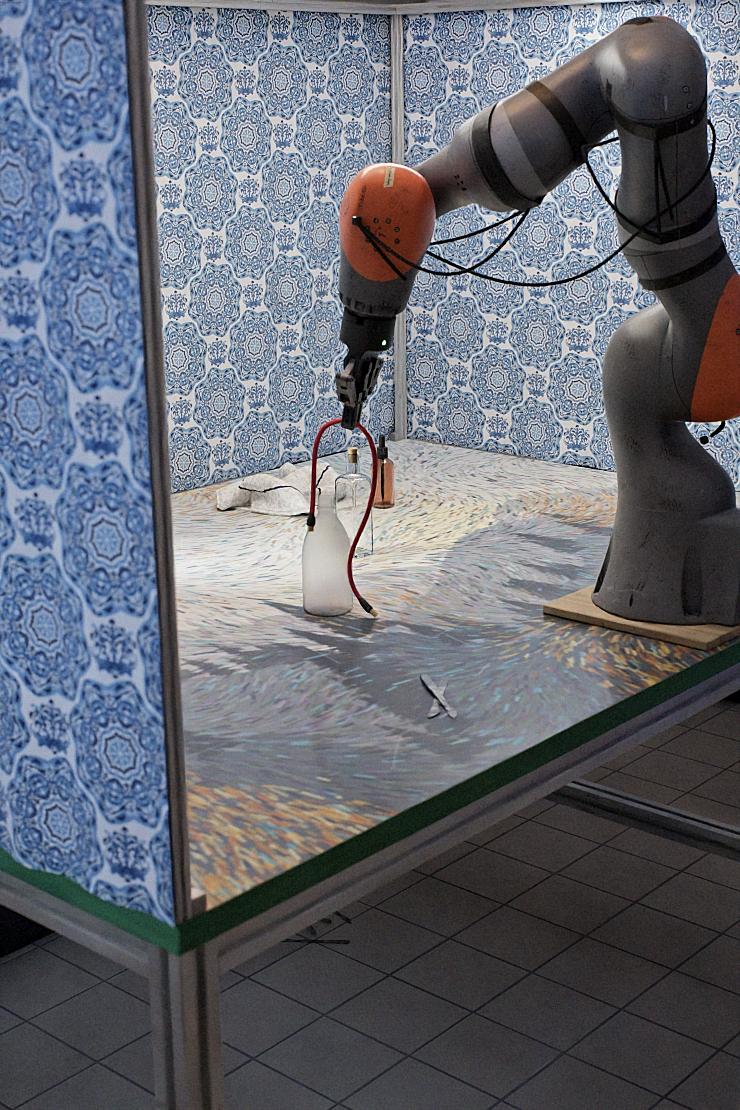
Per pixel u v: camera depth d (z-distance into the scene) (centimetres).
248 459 333.9
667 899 346.5
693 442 236.6
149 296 136.6
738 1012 303.7
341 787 181.9
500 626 236.3
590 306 328.5
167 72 300.9
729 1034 296.6
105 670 149.5
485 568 265.5
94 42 132.5
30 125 140.2
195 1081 159.2
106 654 148.9
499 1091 280.7
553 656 223.3
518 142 208.9
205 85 308.2
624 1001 307.9
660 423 232.1
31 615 155.8
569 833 378.4
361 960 324.0
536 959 323.3
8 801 164.7
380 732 197.5
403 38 344.4
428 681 212.7
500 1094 279.9
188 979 155.9
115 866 155.0
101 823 154.8
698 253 217.2
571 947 327.6
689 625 231.0
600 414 332.1
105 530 145.3
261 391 333.1
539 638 230.8
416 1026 300.7
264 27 317.2
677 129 202.7
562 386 335.8
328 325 346.0
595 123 213.6
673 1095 278.8
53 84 136.3
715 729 438.5
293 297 336.3
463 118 338.7
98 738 152.2
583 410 335.0
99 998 311.8
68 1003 310.2
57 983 317.3
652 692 212.3
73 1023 303.5
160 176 303.8
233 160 317.0
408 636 232.5
